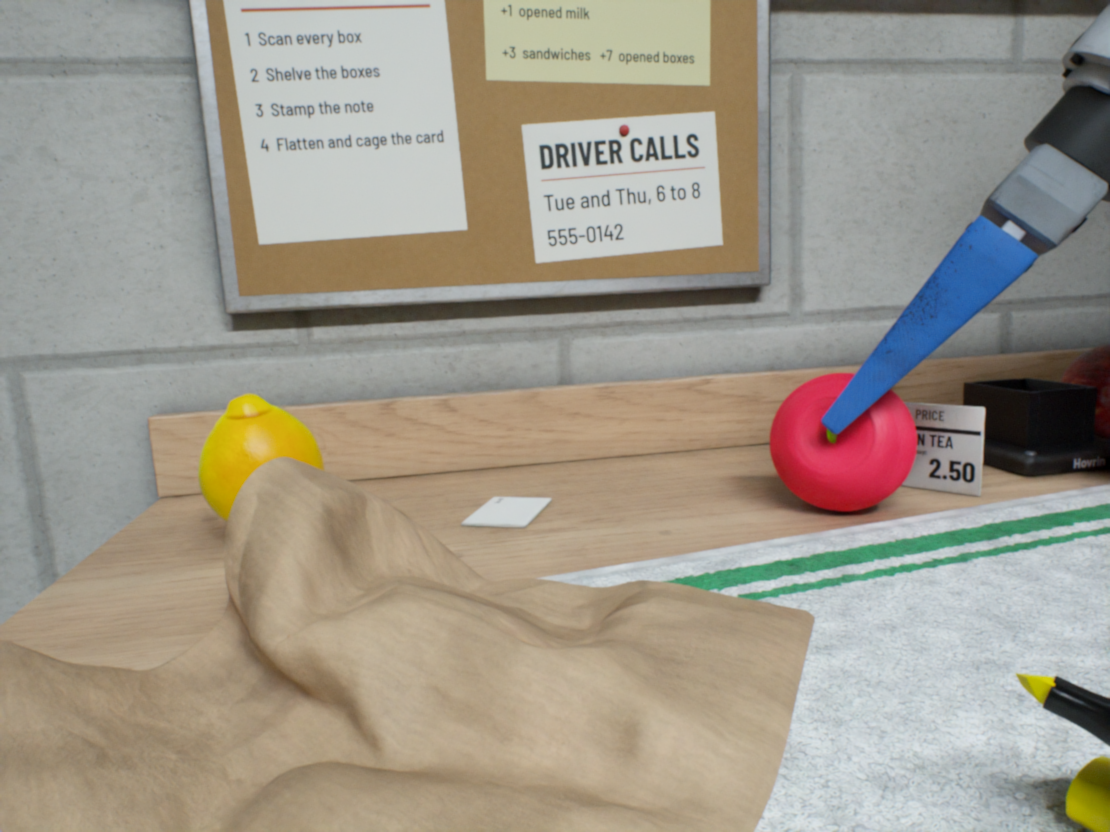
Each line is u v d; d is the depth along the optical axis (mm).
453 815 178
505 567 382
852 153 632
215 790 209
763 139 599
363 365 589
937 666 256
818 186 631
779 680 236
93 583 389
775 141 619
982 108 646
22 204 531
